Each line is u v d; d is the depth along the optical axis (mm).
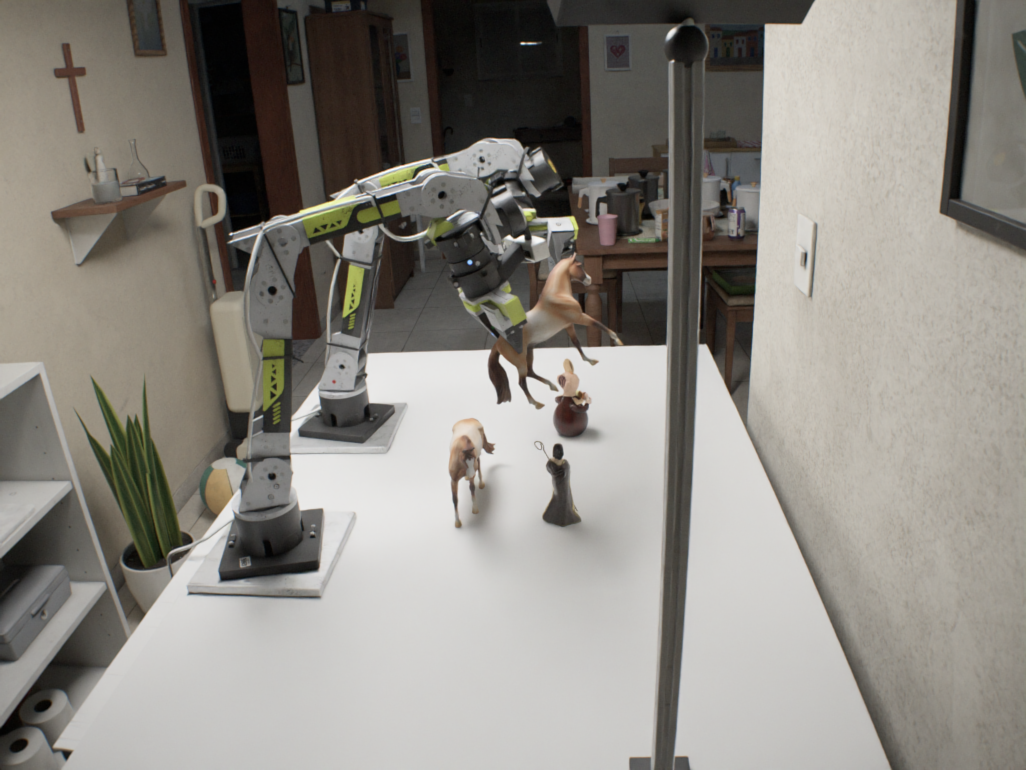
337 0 4262
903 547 847
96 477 2189
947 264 725
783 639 891
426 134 5679
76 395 2108
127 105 2391
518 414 1524
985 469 665
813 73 1082
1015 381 612
